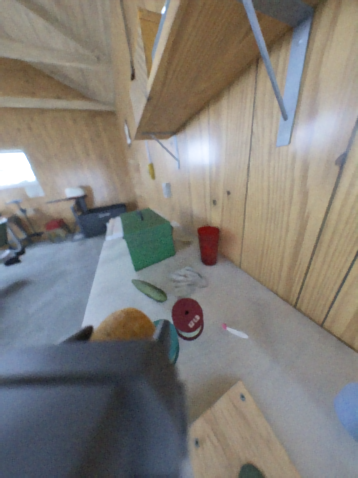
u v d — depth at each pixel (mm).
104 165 3440
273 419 187
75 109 2909
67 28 1594
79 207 2999
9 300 1552
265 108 277
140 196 2782
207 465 156
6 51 1489
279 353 250
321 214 238
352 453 159
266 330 286
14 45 1499
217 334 291
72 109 2889
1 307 1469
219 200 486
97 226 3072
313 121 218
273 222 322
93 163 3331
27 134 2726
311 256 268
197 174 576
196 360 256
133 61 438
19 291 1676
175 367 68
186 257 571
